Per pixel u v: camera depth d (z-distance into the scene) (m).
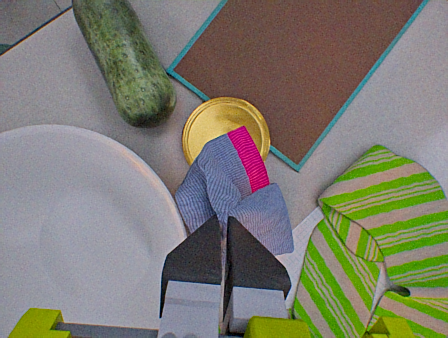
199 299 0.109
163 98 0.226
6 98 0.269
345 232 0.260
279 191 0.244
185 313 0.107
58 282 0.252
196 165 0.195
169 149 0.267
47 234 0.254
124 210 0.254
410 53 0.270
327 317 0.259
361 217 0.257
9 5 1.050
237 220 0.169
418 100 0.268
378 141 0.267
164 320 0.103
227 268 0.141
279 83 0.266
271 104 0.265
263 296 0.115
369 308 0.260
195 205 0.182
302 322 0.102
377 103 0.268
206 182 0.191
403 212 0.260
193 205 0.182
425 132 0.267
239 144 0.252
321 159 0.267
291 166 0.263
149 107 0.222
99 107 0.269
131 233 0.253
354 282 0.260
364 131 0.268
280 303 0.113
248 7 0.268
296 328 0.099
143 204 0.246
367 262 0.261
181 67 0.267
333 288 0.260
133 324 0.225
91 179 0.247
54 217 0.254
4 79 0.270
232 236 0.148
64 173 0.237
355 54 0.267
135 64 0.220
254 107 0.255
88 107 0.269
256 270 0.122
